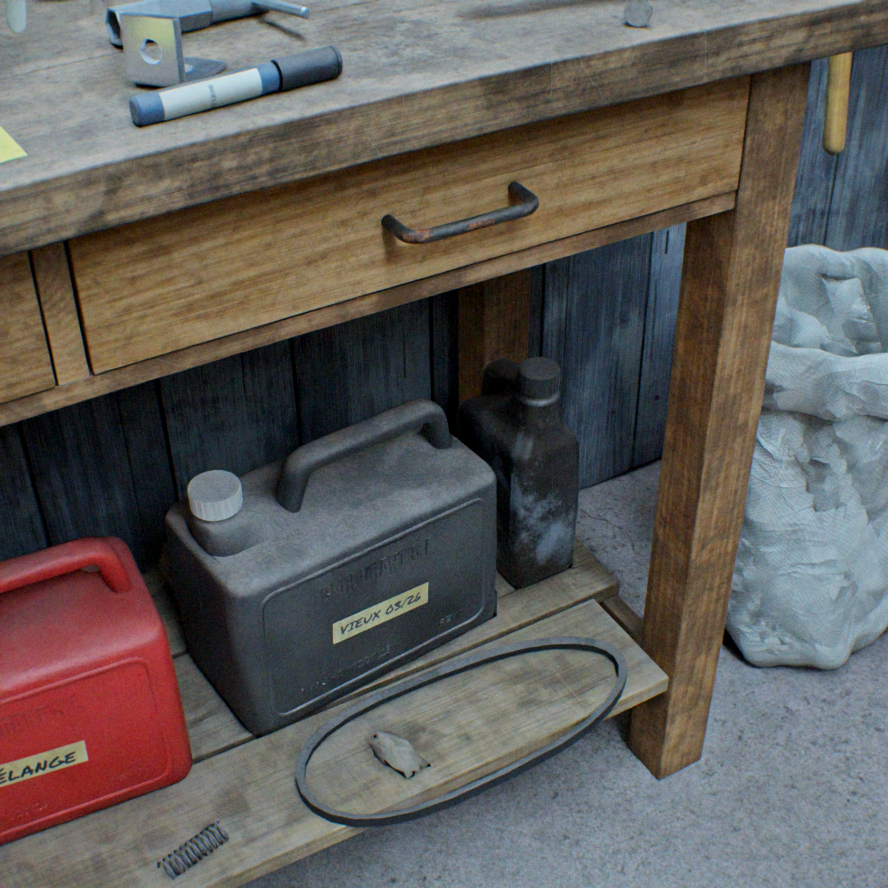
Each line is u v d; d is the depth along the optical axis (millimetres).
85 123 716
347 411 1512
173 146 689
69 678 1068
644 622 1318
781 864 1305
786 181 1001
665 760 1377
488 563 1315
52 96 752
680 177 942
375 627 1259
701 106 916
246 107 727
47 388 772
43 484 1351
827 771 1401
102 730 1116
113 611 1109
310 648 1217
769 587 1436
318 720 1266
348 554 1186
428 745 1239
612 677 1306
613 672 1312
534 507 1347
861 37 903
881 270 1451
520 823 1356
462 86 760
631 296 1648
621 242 1590
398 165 815
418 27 834
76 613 1107
